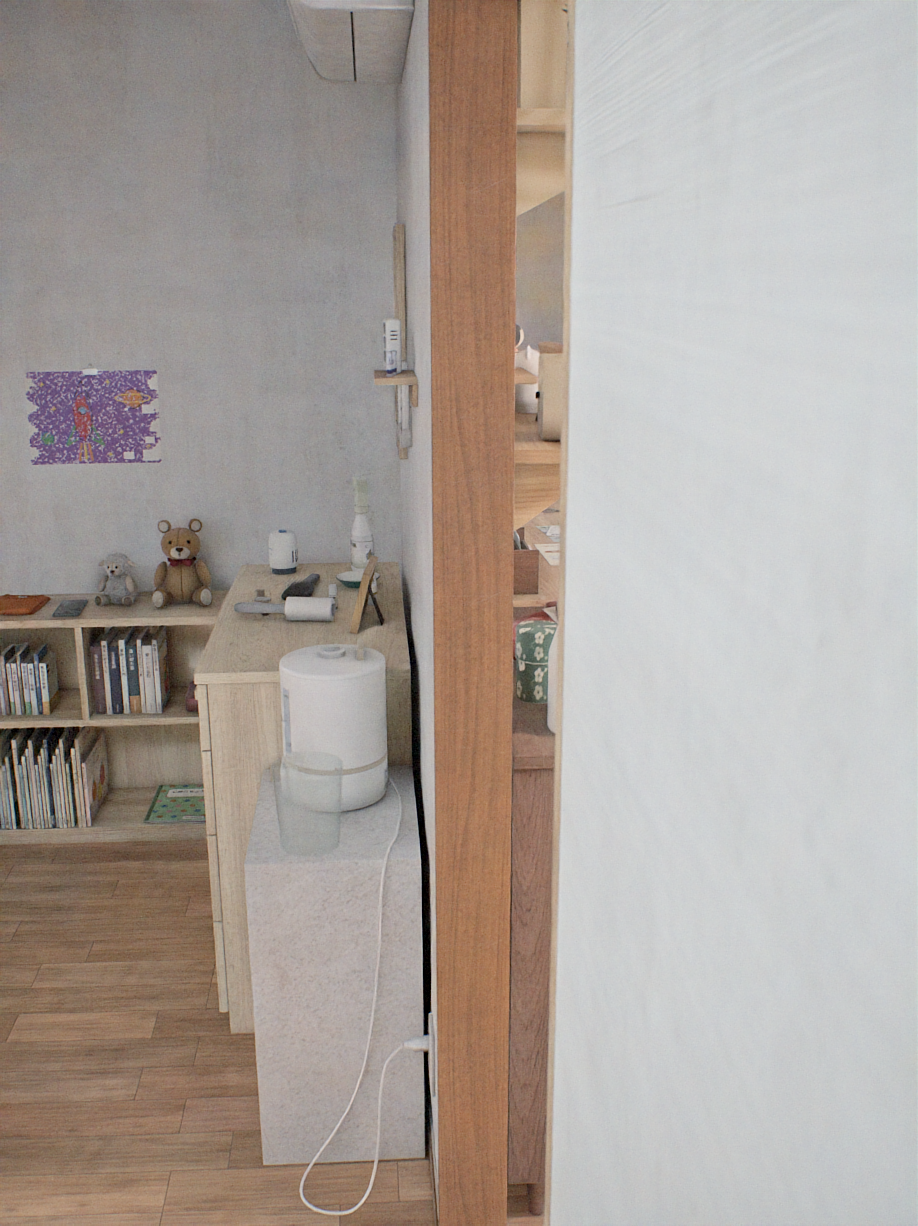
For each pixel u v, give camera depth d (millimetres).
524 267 9012
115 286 3370
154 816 3508
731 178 367
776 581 336
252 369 3457
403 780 2389
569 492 685
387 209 3370
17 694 3396
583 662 652
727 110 369
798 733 321
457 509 1658
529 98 1865
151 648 3380
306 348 3453
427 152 1671
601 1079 621
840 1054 294
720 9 372
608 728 585
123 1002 2716
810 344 305
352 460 3546
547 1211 830
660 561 472
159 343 3419
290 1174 2185
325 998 2125
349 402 3502
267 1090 2166
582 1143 684
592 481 613
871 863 274
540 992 1924
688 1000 441
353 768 2216
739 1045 378
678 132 427
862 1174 280
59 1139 2270
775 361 332
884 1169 267
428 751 2059
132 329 3404
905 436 252
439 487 1648
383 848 2104
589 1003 653
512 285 1585
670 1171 472
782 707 333
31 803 3435
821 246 296
